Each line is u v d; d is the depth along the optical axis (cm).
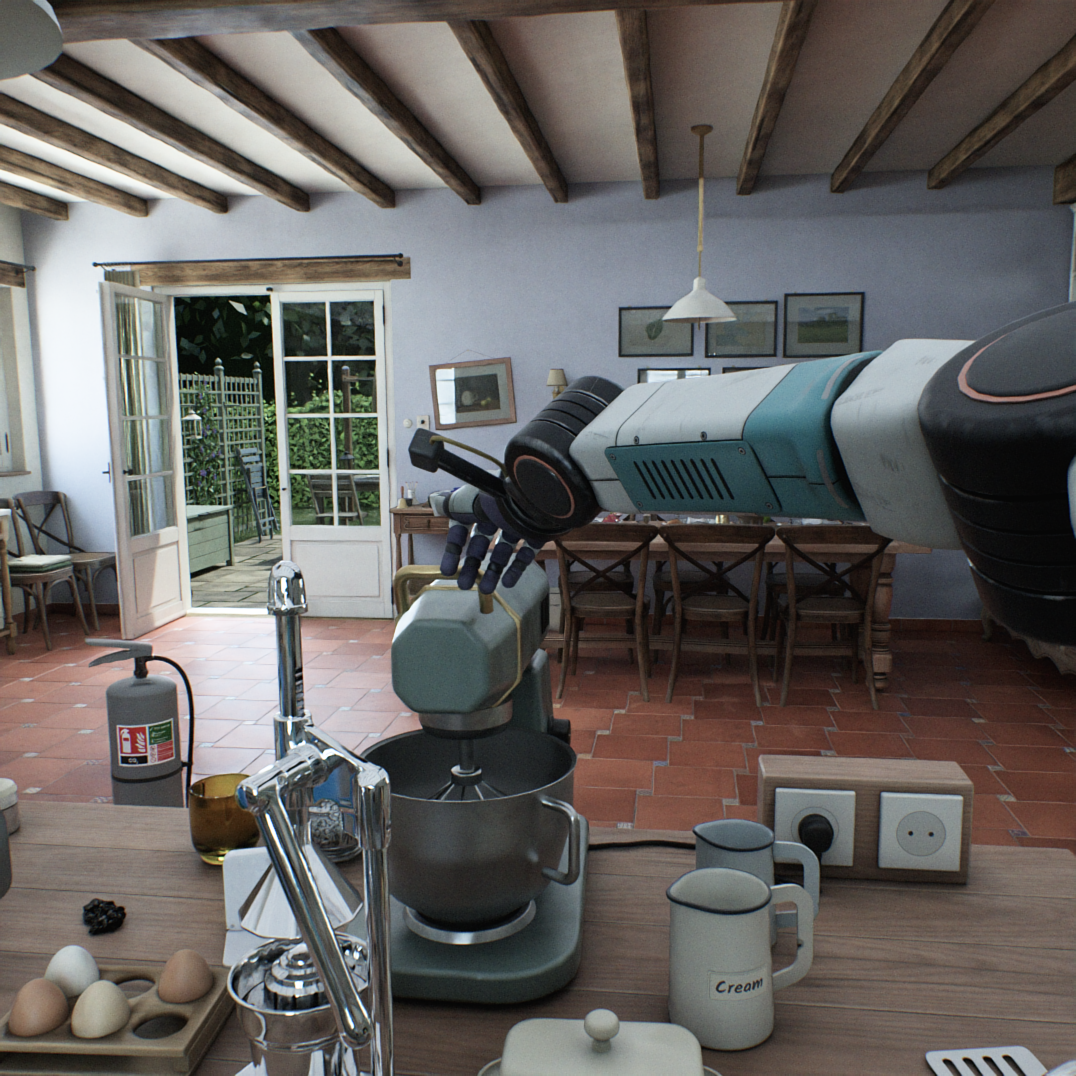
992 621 609.5
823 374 44.7
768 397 47.1
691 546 493.0
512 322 648.1
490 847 86.3
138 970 88.0
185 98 452.0
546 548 502.6
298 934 64.0
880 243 612.1
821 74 426.5
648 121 453.5
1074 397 30.8
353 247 654.6
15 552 679.3
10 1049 78.1
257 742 439.4
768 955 82.4
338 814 114.0
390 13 297.6
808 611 480.6
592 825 349.6
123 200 639.4
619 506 57.6
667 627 658.9
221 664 573.6
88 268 680.1
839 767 112.1
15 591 679.7
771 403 46.4
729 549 490.8
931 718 464.8
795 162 582.0
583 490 58.2
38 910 105.2
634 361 641.5
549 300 643.0
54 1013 79.9
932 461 36.0
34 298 688.2
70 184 583.6
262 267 663.9
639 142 489.9
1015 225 600.8
